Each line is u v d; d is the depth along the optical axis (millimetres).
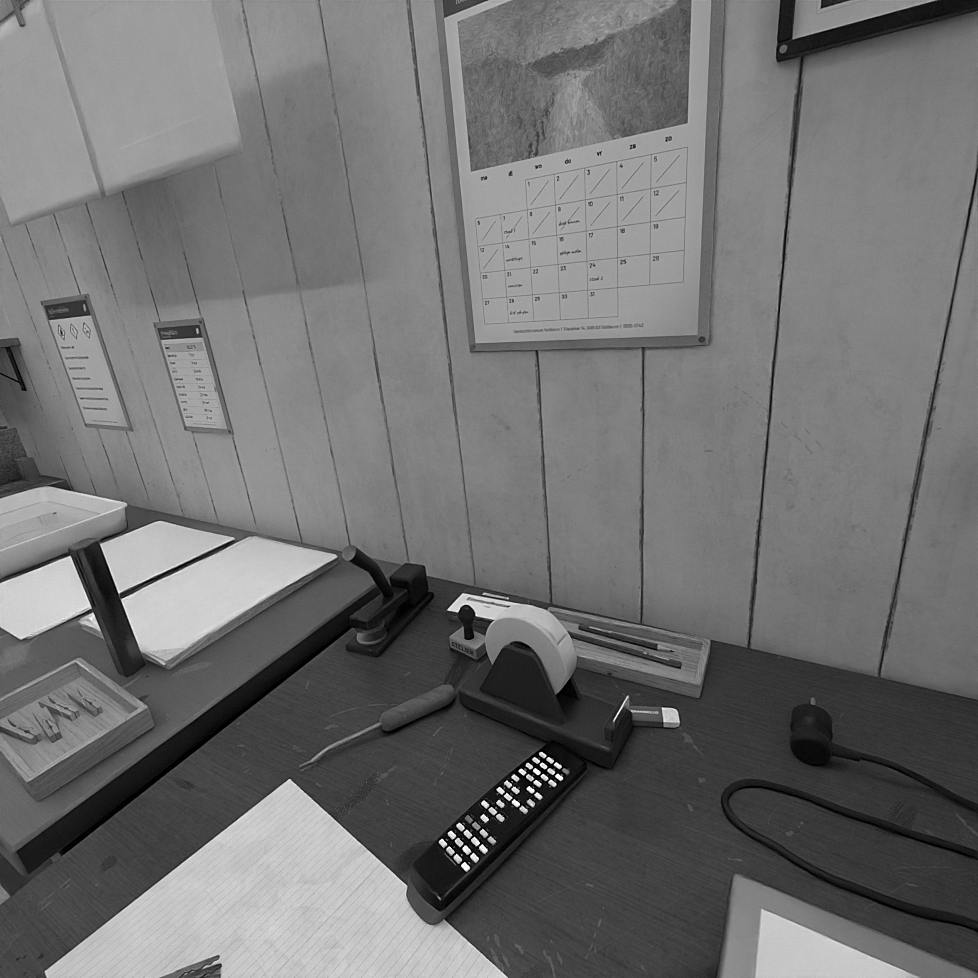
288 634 810
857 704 587
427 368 819
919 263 500
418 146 705
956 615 583
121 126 753
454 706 639
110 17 694
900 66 463
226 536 1177
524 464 792
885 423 556
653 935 400
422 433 868
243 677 724
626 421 692
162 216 1000
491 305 726
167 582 967
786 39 483
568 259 654
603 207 615
